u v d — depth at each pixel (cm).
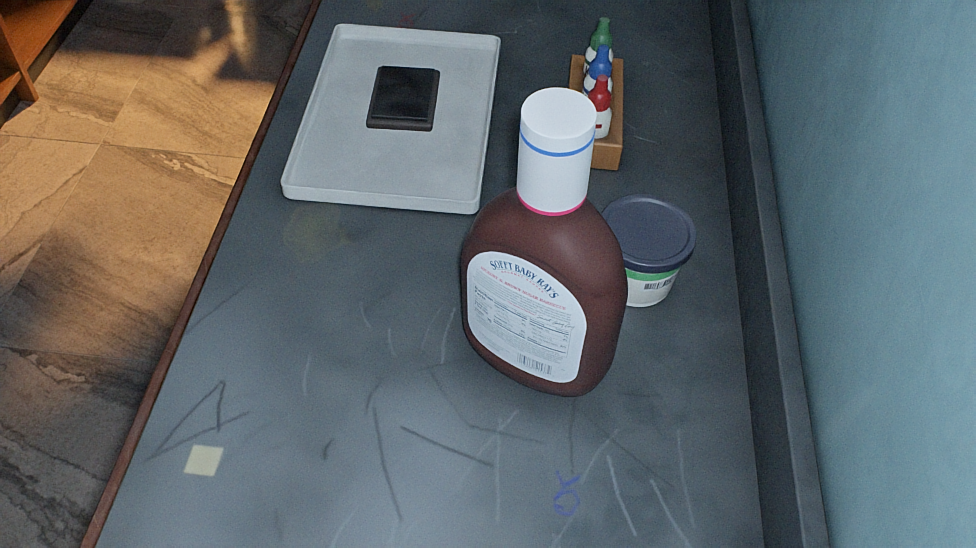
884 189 46.2
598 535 55.3
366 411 60.6
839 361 50.2
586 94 77.9
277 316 65.8
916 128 43.1
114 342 172.3
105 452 156.7
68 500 150.6
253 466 57.7
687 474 58.2
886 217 45.6
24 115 215.7
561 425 60.4
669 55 88.7
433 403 61.2
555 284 51.7
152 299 179.6
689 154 79.0
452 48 87.8
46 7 228.7
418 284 68.2
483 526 55.4
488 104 82.0
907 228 42.9
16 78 210.4
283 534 54.7
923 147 42.0
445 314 66.4
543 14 92.9
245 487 56.7
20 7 228.4
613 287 52.3
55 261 185.4
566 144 44.4
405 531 55.1
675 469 58.4
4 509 149.2
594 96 73.1
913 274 41.7
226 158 207.7
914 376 40.5
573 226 49.8
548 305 53.2
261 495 56.4
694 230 64.5
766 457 56.4
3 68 211.6
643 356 64.4
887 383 43.4
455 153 77.6
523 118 45.0
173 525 54.9
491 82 84.2
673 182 76.6
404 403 61.1
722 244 71.9
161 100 220.9
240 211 72.8
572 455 58.9
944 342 38.0
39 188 199.4
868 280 47.1
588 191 75.5
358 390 61.7
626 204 66.3
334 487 56.9
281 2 250.9
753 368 61.7
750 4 82.2
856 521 45.4
